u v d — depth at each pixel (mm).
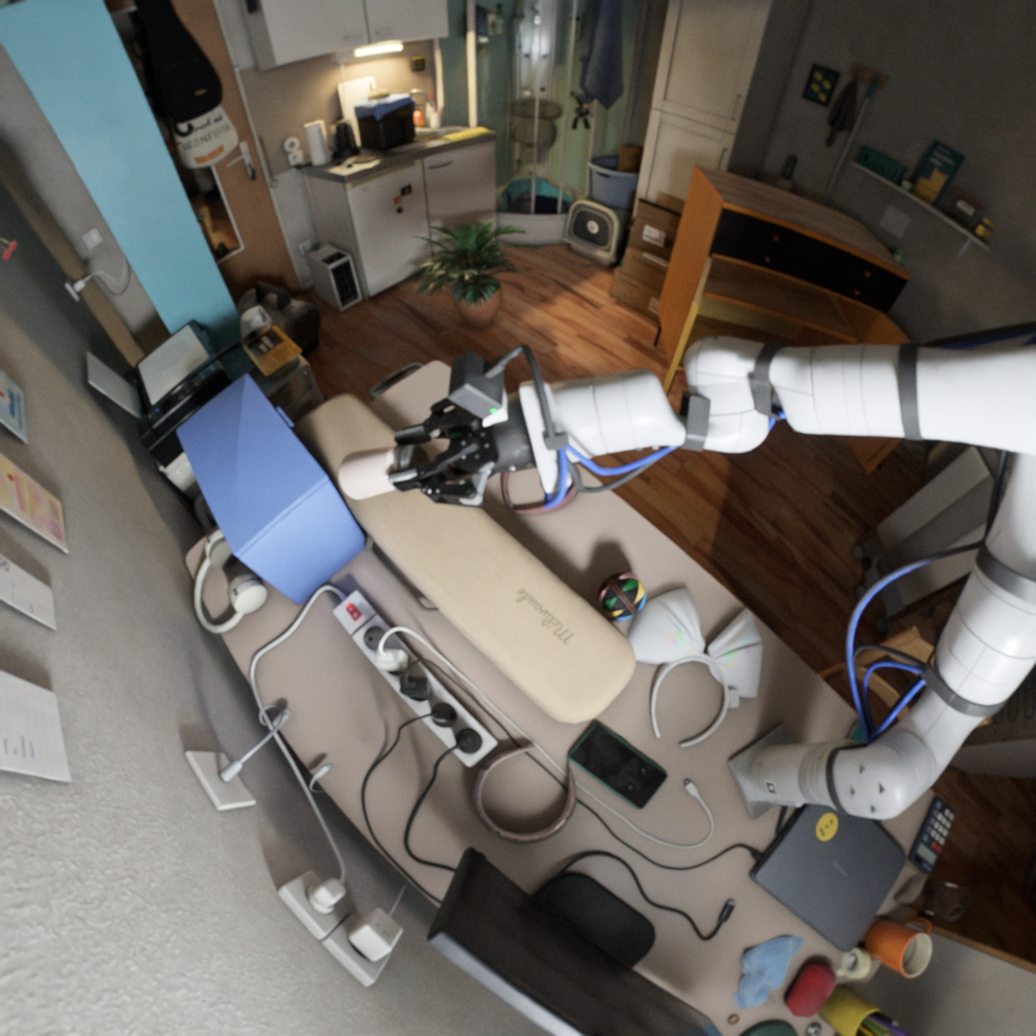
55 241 819
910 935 327
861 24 766
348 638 681
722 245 1129
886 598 1366
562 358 2026
